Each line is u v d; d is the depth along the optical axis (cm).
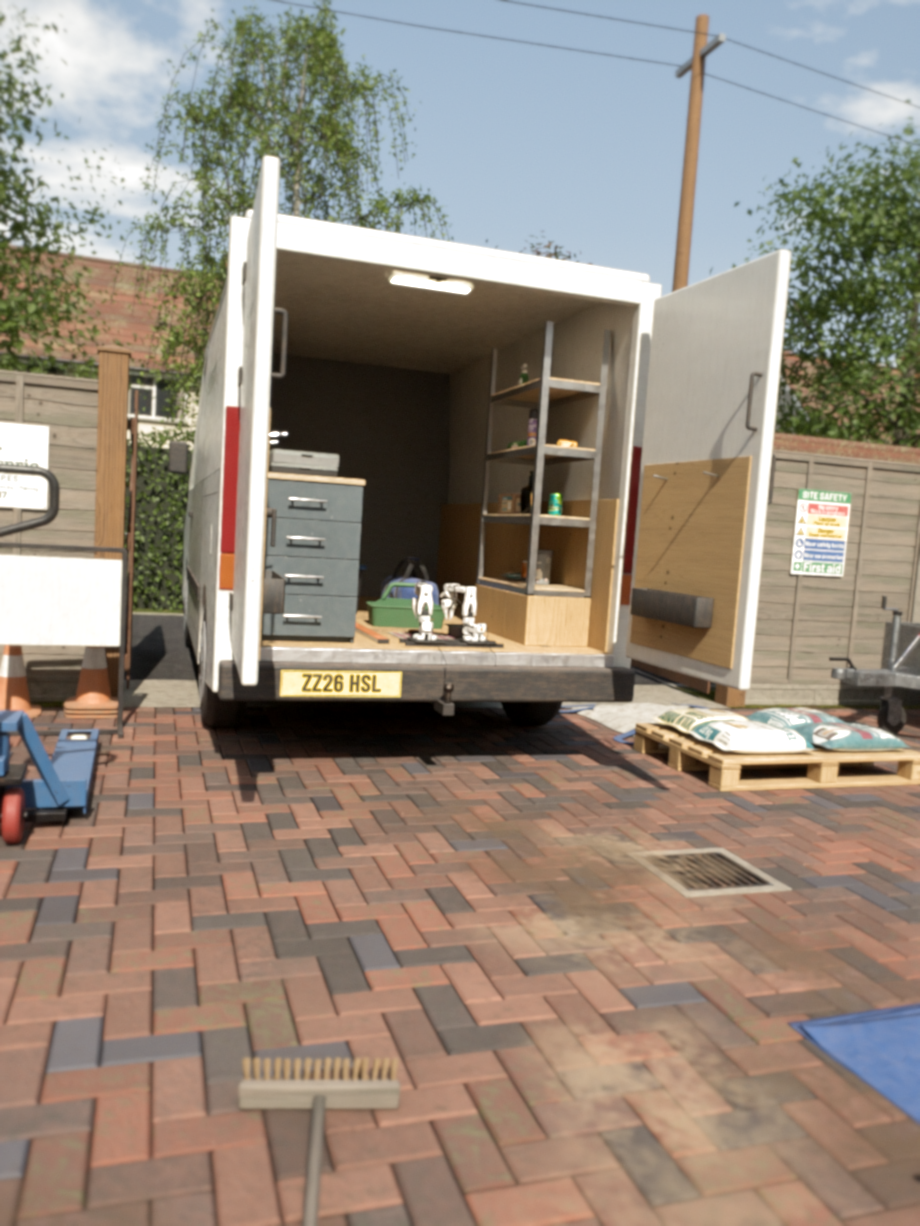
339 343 620.7
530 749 483.3
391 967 235.2
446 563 704.6
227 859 301.3
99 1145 162.2
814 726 470.2
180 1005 210.2
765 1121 181.1
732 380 363.9
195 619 574.1
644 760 475.5
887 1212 158.0
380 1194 154.7
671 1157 169.6
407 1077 188.0
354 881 290.5
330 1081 176.2
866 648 693.6
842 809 407.1
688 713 482.4
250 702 559.8
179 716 509.2
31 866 285.3
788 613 669.3
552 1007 220.9
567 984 231.5
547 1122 176.5
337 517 415.5
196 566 584.2
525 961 242.6
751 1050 206.4
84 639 461.7
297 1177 158.2
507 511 510.6
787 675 674.1
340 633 421.7
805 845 353.8
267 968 229.8
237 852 308.3
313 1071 189.0
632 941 258.7
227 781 390.1
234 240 375.5
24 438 505.2
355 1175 158.7
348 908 268.9
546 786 413.8
